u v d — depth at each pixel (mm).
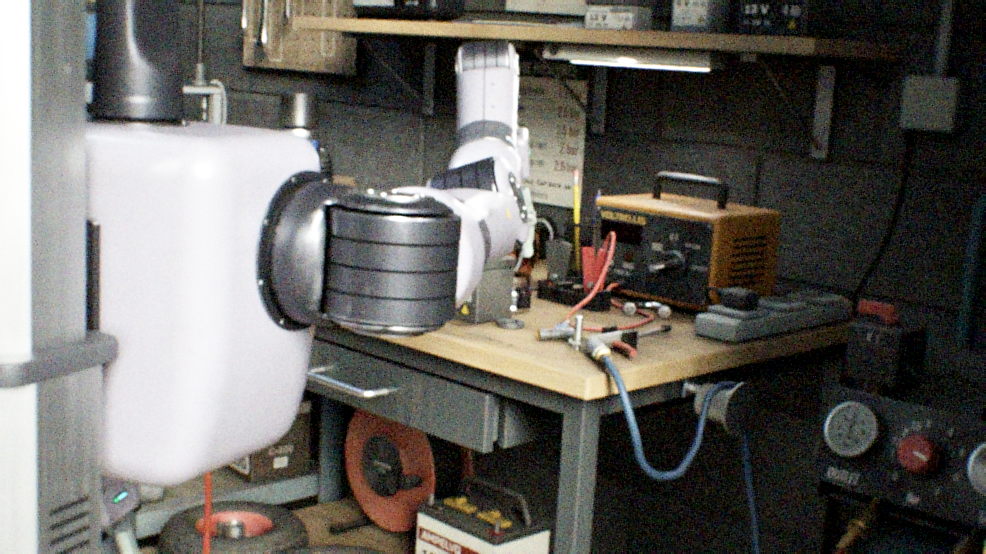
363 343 1781
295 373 1041
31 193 854
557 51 2021
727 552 2159
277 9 2855
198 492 2635
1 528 870
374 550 2233
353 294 947
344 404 2852
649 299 1914
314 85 2827
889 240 1905
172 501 2576
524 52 2382
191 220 913
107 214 939
